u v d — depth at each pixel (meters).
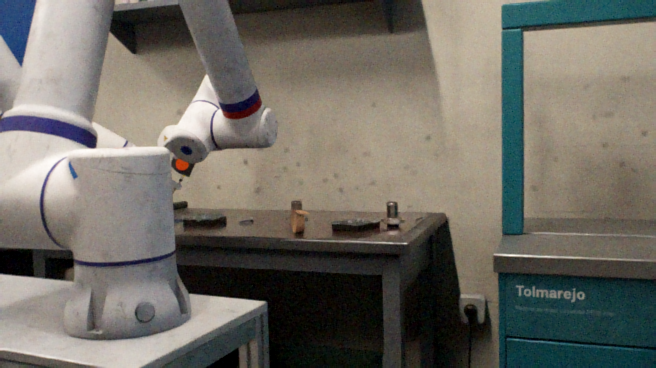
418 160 2.013
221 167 2.255
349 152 2.088
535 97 1.876
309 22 2.091
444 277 2.021
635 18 1.414
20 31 2.461
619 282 1.263
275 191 2.192
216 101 1.612
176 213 2.159
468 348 2.018
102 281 0.954
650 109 1.776
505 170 1.539
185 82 2.270
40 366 0.892
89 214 0.949
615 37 1.788
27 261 2.603
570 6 1.454
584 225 1.663
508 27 1.505
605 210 1.841
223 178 2.256
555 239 1.476
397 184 2.044
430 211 2.016
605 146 1.825
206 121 1.543
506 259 1.323
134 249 0.958
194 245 1.682
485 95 1.924
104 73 2.384
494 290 1.972
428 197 2.014
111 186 0.941
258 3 2.001
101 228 0.947
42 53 1.075
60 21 1.091
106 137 1.783
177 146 1.544
